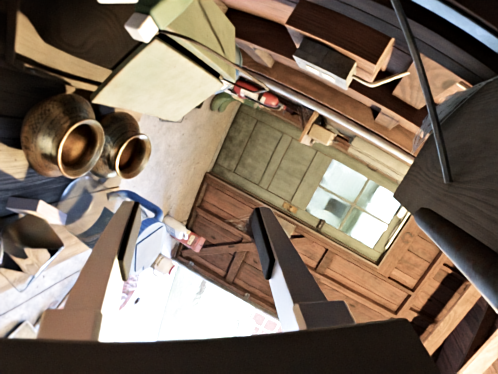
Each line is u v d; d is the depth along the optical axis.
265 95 1.741
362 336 0.054
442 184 0.279
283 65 1.271
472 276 0.067
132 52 0.217
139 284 2.554
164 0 0.130
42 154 0.242
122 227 0.080
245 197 2.807
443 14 0.208
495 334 1.635
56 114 0.235
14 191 0.278
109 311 0.062
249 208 2.934
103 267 0.065
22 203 0.275
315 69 0.531
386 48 0.458
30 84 0.232
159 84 0.293
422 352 0.055
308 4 0.441
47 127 0.231
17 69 0.214
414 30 0.277
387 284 3.036
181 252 3.155
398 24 0.281
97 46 0.213
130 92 0.269
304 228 2.844
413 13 0.253
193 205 2.896
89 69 0.291
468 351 2.368
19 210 0.278
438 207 0.260
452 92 0.597
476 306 2.633
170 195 2.335
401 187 0.451
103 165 0.371
